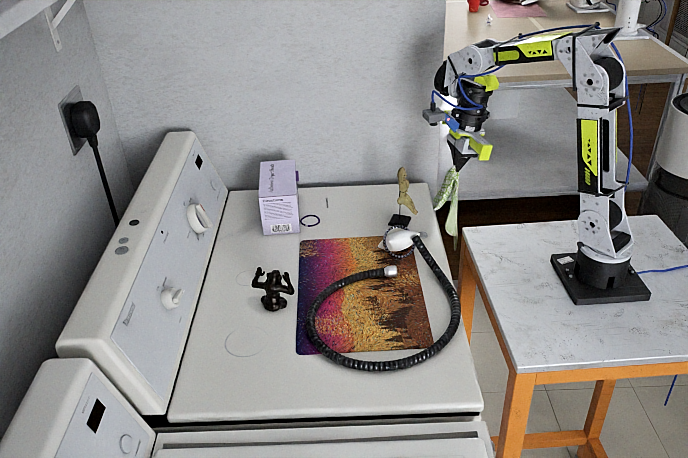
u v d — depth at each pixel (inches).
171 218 49.10
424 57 57.74
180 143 57.35
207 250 53.93
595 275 45.02
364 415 39.81
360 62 57.93
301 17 55.54
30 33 45.12
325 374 42.03
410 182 65.27
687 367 41.17
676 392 84.53
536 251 50.49
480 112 48.71
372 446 36.54
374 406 39.63
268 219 55.42
